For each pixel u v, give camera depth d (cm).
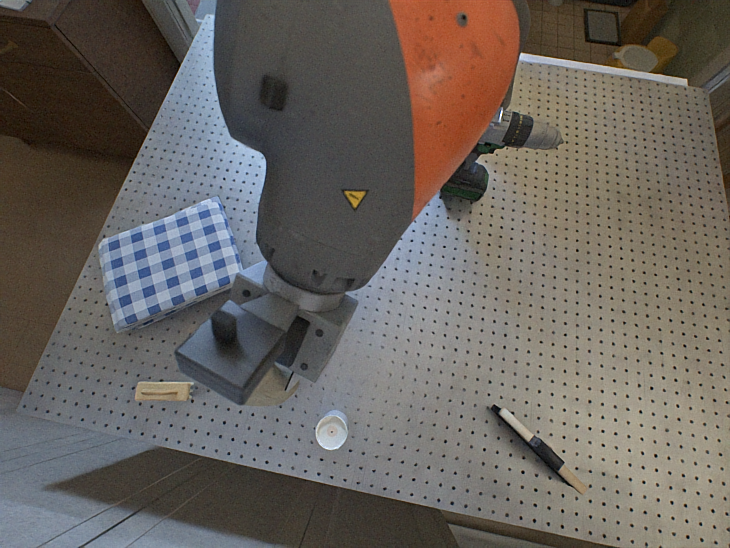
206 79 84.0
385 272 68.4
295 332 22.2
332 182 16.5
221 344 16.4
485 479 57.0
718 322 65.5
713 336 64.6
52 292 143.2
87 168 162.5
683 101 82.6
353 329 64.8
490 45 14.9
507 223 71.9
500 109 53.1
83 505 63.6
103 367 62.6
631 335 64.6
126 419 59.6
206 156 76.9
